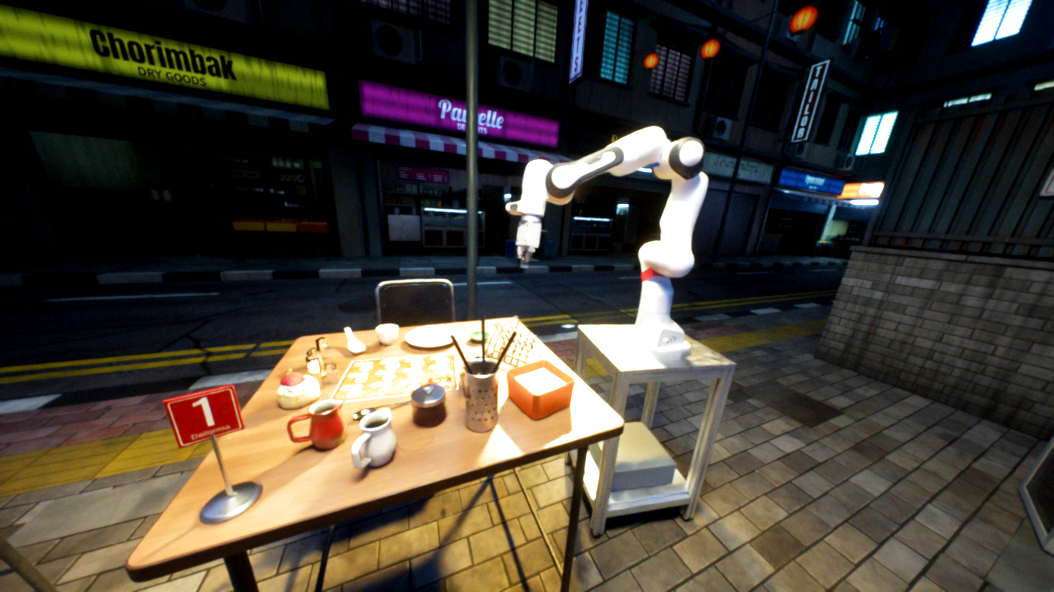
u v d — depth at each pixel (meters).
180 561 0.377
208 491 0.460
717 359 1.048
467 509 1.230
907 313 2.354
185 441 0.394
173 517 0.420
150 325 2.742
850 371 2.671
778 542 1.170
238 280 4.413
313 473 0.502
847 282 2.660
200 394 0.392
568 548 0.803
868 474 1.529
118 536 1.058
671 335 1.096
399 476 0.505
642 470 1.174
